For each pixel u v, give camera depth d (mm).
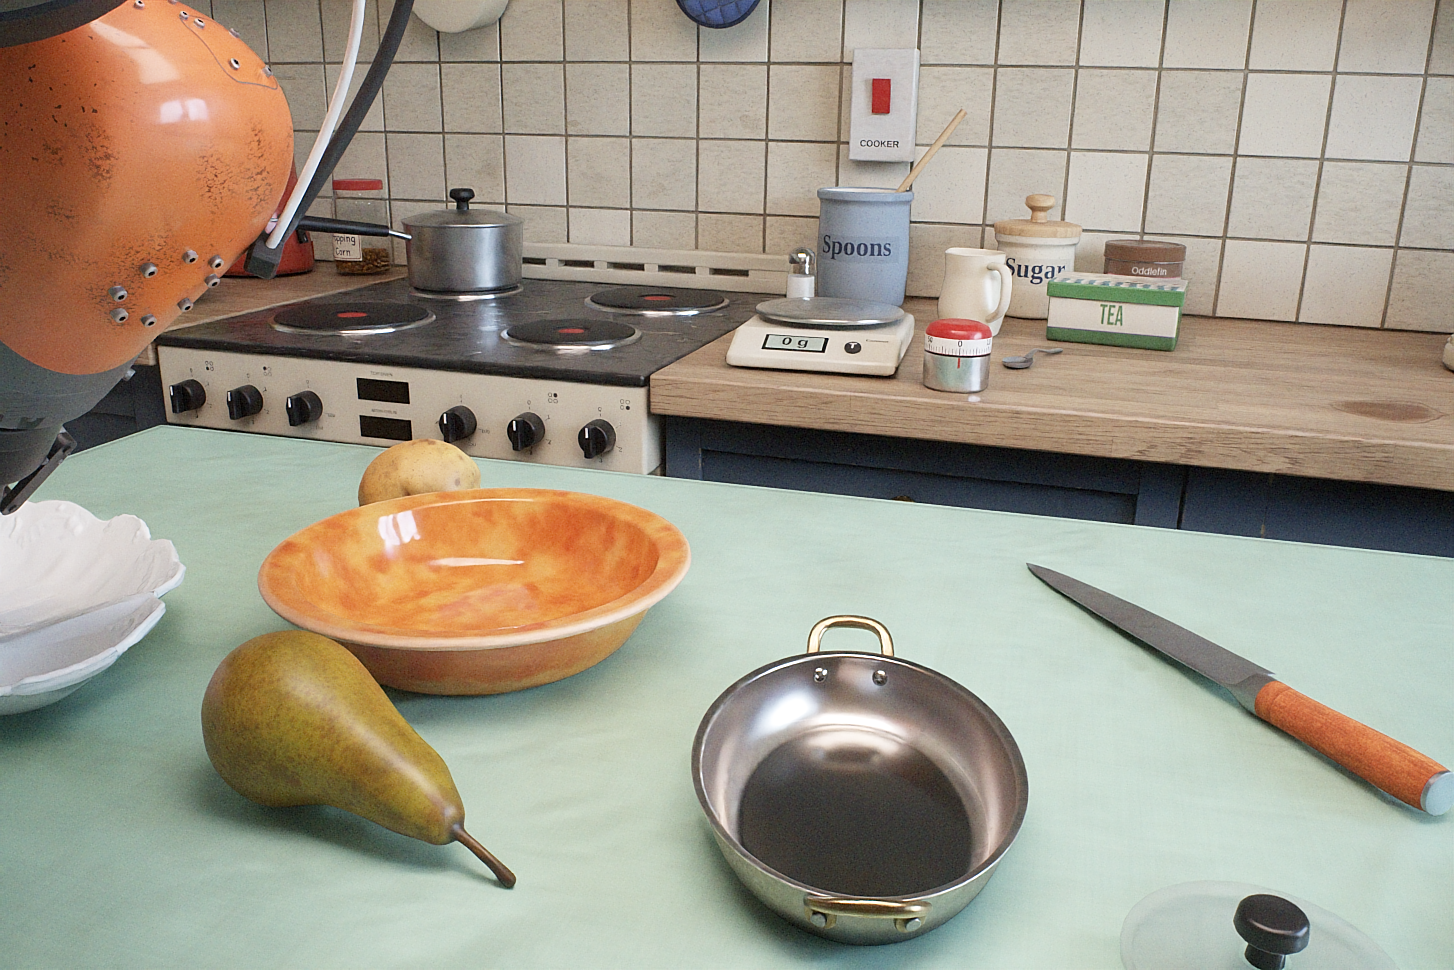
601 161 1709
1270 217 1468
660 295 1577
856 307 1233
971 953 423
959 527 871
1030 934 433
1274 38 1408
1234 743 572
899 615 714
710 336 1326
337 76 1794
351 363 1217
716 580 762
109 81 380
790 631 689
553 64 1687
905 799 518
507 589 719
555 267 1737
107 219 398
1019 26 1490
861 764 546
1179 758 557
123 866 458
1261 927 392
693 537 839
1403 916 444
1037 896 455
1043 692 621
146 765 531
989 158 1551
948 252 1335
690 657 653
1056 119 1509
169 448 1029
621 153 1696
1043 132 1519
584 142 1708
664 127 1666
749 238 1676
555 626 562
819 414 1077
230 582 740
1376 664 659
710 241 1694
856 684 586
